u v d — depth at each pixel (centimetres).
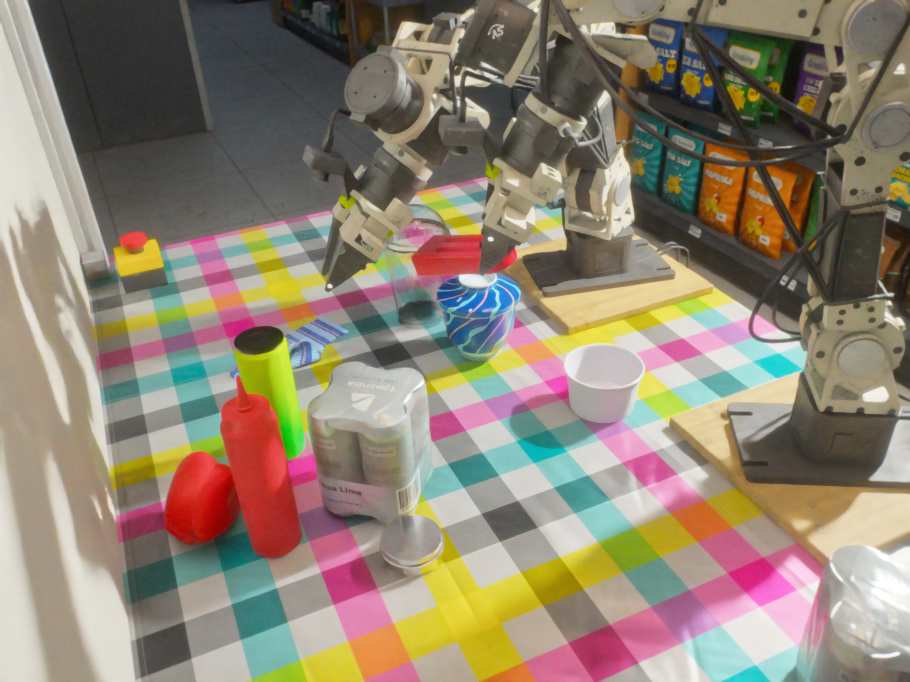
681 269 123.8
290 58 555.7
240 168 376.4
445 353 109.8
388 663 69.5
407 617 73.4
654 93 279.4
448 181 350.2
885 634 54.2
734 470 85.6
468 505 85.1
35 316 71.2
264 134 417.4
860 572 58.6
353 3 487.8
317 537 82.3
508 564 78.1
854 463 83.7
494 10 66.0
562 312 114.7
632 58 67.3
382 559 79.4
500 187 69.4
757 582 74.8
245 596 76.3
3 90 94.2
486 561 78.5
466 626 72.3
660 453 90.5
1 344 53.9
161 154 398.6
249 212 331.9
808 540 77.1
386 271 130.9
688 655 68.7
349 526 83.4
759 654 68.5
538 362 106.9
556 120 69.3
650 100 277.5
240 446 72.2
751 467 84.5
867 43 61.7
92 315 123.3
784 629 70.4
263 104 464.0
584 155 109.3
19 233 75.5
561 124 68.8
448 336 107.0
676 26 263.7
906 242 209.5
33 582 44.8
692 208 275.6
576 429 94.8
